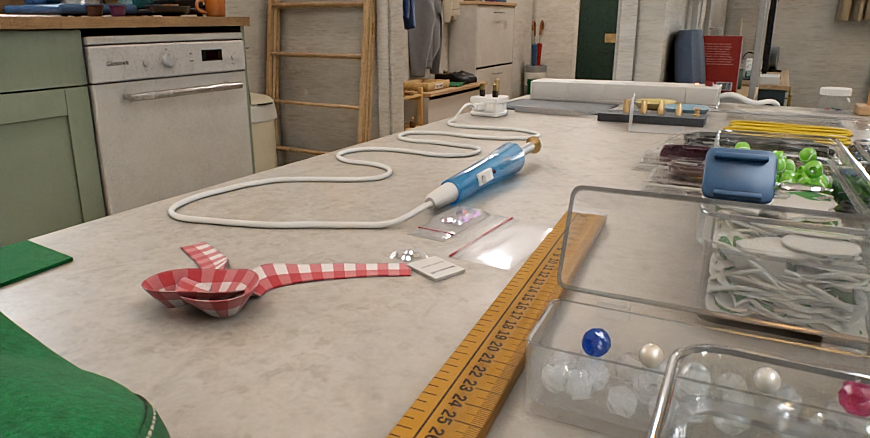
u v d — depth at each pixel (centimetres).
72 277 33.3
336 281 32.6
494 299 30.4
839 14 411.5
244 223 41.2
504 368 23.1
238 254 36.5
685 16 274.3
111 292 31.5
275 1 309.6
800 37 434.8
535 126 80.7
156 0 216.6
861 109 88.0
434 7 439.2
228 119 221.5
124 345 26.3
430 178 54.2
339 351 25.7
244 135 229.2
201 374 24.1
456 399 21.2
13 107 159.1
